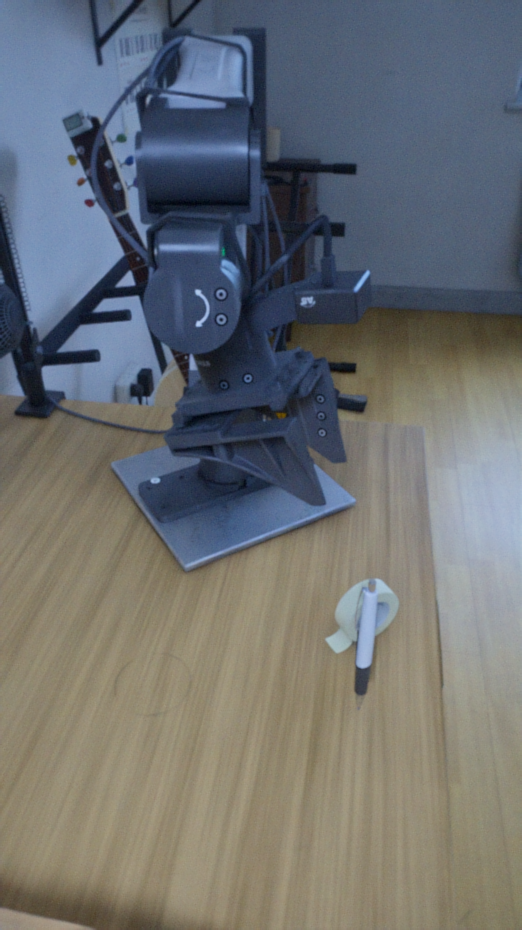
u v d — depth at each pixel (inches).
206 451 20.44
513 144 106.06
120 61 67.45
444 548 71.52
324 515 29.86
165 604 25.89
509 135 105.45
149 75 18.14
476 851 46.79
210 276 15.82
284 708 22.19
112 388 72.96
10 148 48.78
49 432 35.72
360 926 17.10
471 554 70.76
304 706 22.25
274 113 108.63
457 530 73.83
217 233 15.65
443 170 109.62
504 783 50.72
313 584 26.71
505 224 112.82
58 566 27.59
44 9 51.92
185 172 17.15
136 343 79.47
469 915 43.61
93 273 65.36
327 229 17.18
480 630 62.56
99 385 69.24
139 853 18.55
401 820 19.23
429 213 113.63
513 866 45.99
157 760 20.74
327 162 111.54
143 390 75.22
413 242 116.66
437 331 115.06
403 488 31.67
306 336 113.72
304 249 101.66
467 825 48.23
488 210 111.99
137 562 27.76
